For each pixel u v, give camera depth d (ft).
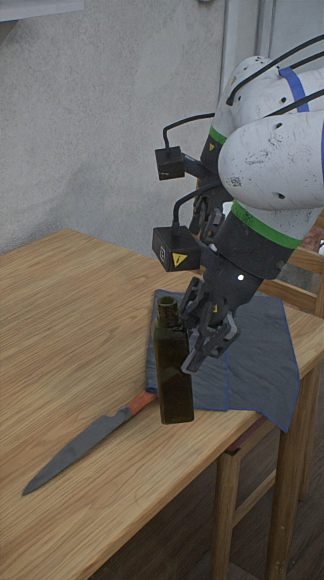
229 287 3.323
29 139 5.673
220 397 4.194
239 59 15.688
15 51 5.317
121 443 3.838
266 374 4.416
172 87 6.896
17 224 5.845
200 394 4.210
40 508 3.430
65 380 4.303
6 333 4.725
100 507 3.446
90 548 3.236
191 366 3.468
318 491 7.128
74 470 3.654
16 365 4.419
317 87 3.730
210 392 4.232
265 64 4.126
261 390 4.266
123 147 6.593
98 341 4.679
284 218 3.152
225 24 7.234
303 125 2.664
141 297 5.195
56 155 5.956
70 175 6.157
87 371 4.389
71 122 5.978
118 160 6.593
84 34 5.802
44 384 4.263
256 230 3.185
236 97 3.977
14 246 5.892
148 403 4.139
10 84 5.369
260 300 5.207
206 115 4.400
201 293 3.491
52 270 5.506
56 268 5.536
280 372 4.436
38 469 3.652
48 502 3.463
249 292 3.357
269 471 7.341
